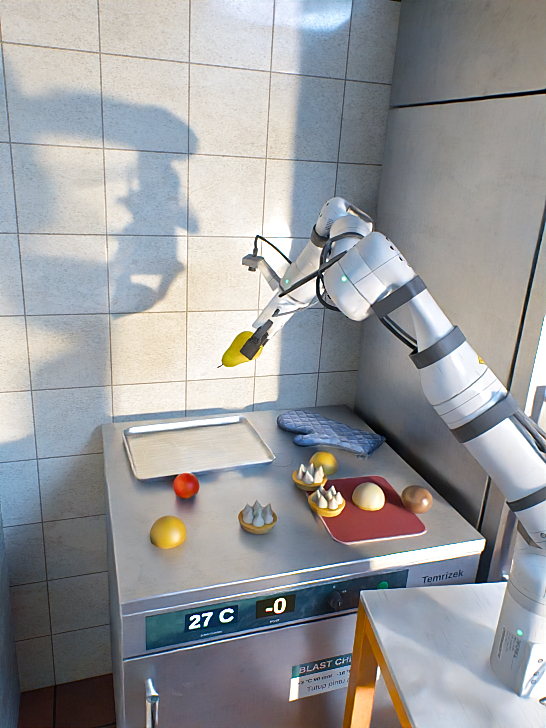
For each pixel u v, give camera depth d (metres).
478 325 1.222
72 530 1.673
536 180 1.050
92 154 1.365
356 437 1.522
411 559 1.140
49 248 1.404
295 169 1.525
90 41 1.290
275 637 1.103
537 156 1.045
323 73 1.466
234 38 1.377
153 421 1.601
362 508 1.254
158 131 1.393
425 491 1.230
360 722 1.103
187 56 1.359
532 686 0.851
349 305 0.784
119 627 1.065
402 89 1.457
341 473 1.398
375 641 0.971
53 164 1.347
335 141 1.533
